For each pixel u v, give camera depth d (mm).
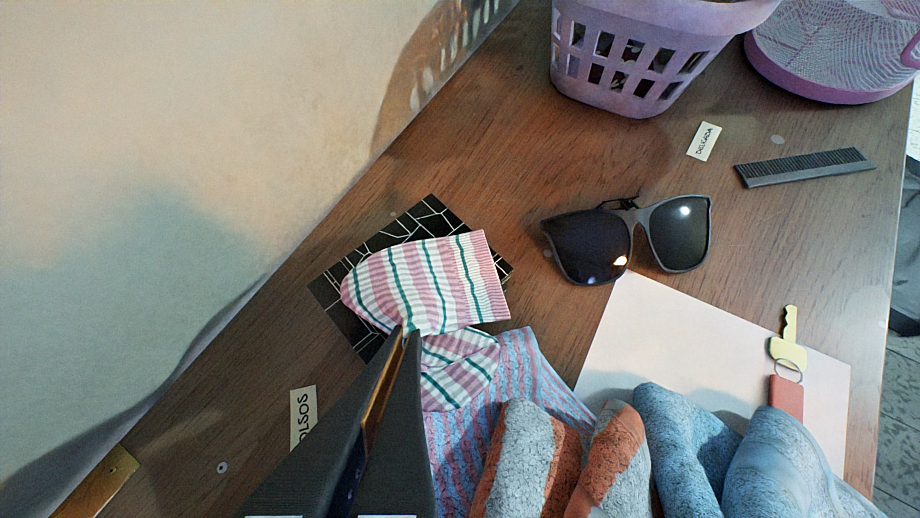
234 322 274
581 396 242
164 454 235
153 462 233
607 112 361
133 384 244
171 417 245
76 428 224
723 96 365
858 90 334
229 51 197
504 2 449
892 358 960
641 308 268
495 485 150
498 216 310
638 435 167
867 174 316
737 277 277
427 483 85
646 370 248
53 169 158
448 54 393
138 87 170
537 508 149
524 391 200
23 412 194
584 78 335
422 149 347
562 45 318
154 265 217
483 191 322
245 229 264
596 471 154
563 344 258
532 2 451
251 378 255
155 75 173
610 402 186
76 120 157
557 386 227
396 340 163
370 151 353
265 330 271
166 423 244
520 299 275
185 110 192
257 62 213
